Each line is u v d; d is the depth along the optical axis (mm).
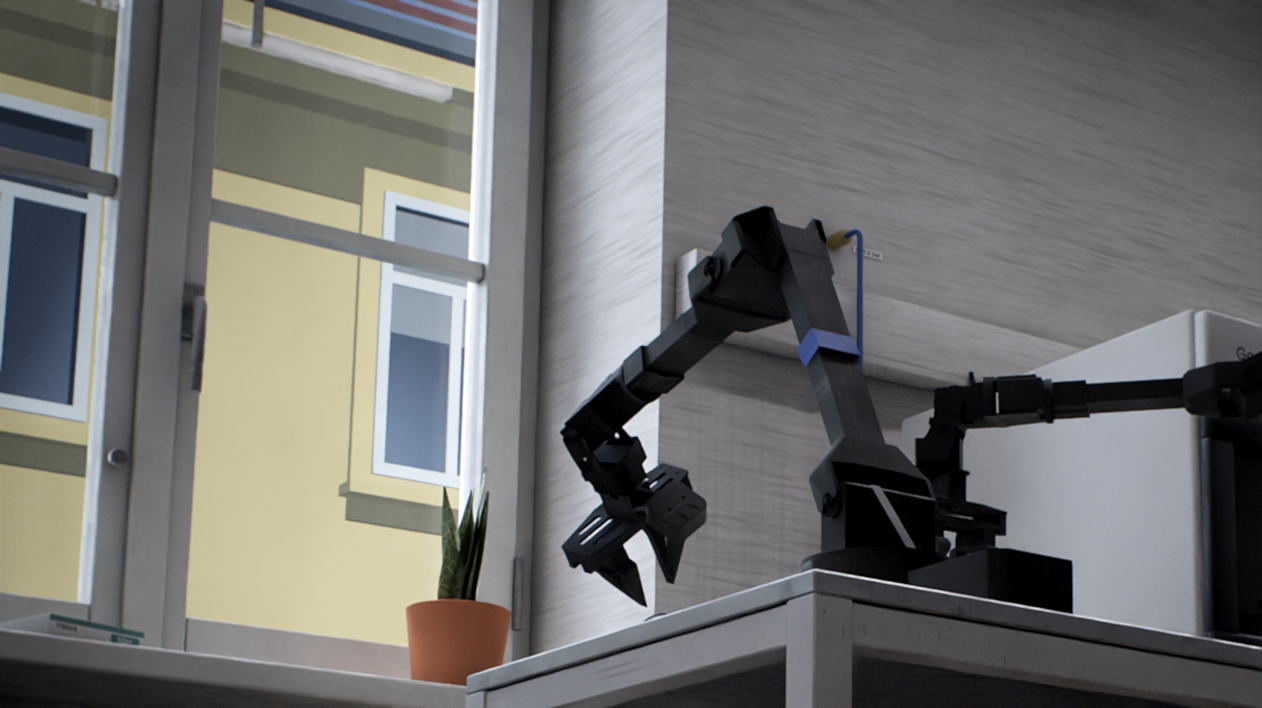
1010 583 1639
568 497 3101
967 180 3307
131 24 2919
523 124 3236
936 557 1772
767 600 1517
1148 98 3555
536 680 1760
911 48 3284
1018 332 3247
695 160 3029
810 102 3159
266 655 2890
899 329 3118
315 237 3034
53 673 2452
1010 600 1637
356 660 2960
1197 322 2618
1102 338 3415
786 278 1942
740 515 2981
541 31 3308
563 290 3185
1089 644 1613
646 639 1634
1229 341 2624
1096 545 2707
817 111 3164
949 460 2347
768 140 3106
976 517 2409
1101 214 3455
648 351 2124
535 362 3215
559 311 3187
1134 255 3483
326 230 3045
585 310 3125
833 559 1766
